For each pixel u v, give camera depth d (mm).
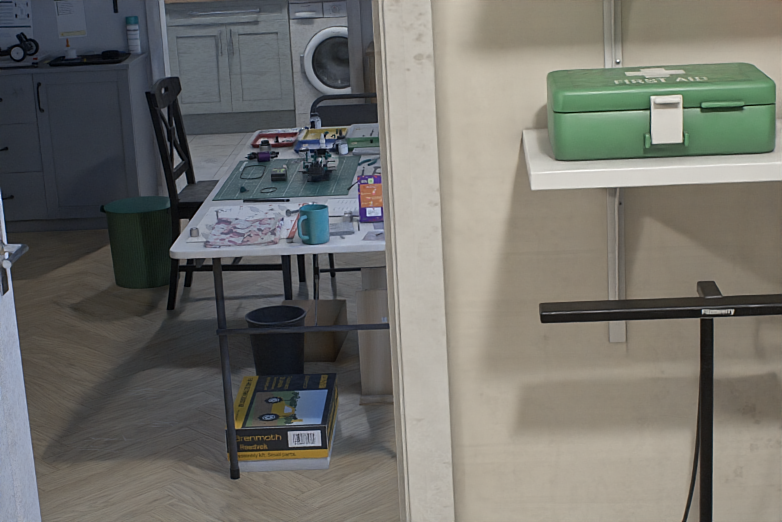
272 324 5149
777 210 2030
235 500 4348
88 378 5436
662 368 2096
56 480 4553
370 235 4199
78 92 7412
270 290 6402
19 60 7439
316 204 4173
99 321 6100
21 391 3236
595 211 2043
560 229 2051
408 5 1970
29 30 7782
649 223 2043
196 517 4249
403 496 2214
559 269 2066
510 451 2138
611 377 2103
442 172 2038
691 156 1797
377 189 4321
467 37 1990
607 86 1791
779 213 2031
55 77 7390
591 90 1778
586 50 1987
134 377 5422
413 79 1995
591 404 2114
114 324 6051
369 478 4450
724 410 2108
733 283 2060
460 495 2159
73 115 7443
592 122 1786
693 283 2062
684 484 2139
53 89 7414
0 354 3120
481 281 2076
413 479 2147
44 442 4857
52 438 4887
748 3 1961
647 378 2101
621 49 1981
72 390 5322
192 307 6222
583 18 1976
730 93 1769
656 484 2141
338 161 5191
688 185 2027
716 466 2130
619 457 2133
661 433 2121
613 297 2069
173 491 4431
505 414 2124
